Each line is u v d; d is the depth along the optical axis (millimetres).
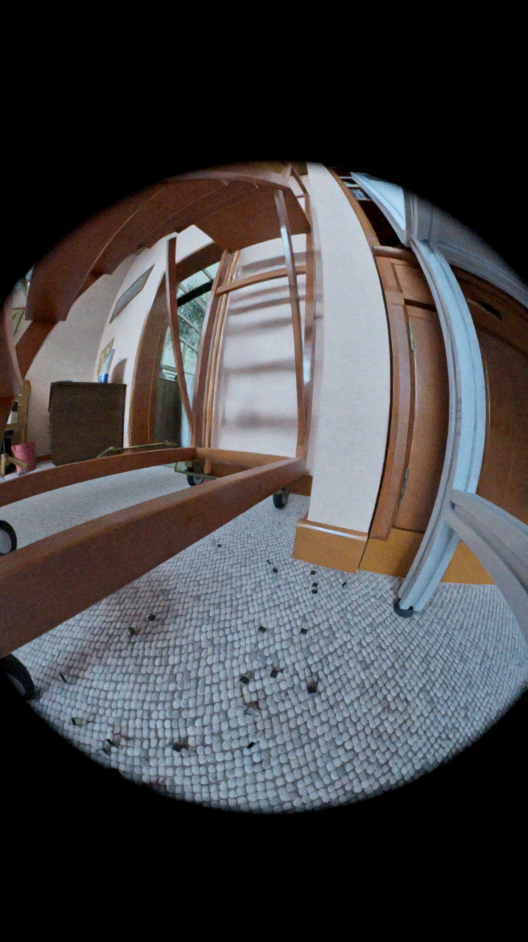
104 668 86
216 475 1000
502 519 64
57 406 719
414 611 203
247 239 388
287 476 479
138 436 1418
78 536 84
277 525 532
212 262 864
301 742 57
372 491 307
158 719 58
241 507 292
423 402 233
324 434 321
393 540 306
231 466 947
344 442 309
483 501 111
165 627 186
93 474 398
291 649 183
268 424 832
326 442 323
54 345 868
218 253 746
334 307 243
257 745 54
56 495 491
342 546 335
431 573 190
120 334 1287
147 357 1230
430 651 132
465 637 121
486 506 92
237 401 869
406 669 121
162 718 62
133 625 169
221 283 575
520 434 128
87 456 1110
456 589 233
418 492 271
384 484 294
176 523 174
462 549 239
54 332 732
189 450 772
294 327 391
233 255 602
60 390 696
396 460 272
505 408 140
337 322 253
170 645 161
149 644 151
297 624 224
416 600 204
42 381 962
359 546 321
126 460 504
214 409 934
